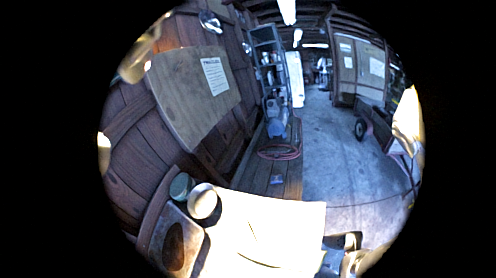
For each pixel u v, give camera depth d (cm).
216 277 9.8
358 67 128.2
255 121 149.5
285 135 113.6
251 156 109.9
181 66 32.2
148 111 26.8
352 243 17.2
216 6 30.6
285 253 14.5
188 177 33.4
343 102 194.6
